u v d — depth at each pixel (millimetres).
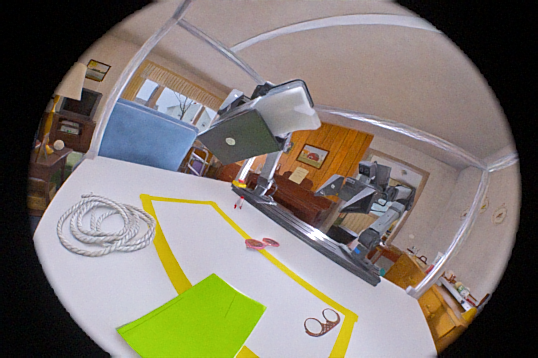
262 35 355
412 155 1734
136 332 62
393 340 161
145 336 64
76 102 765
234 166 3188
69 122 832
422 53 397
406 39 372
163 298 149
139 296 127
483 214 559
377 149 2070
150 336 67
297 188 2395
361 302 314
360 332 195
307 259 483
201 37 371
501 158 168
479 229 549
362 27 469
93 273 101
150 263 195
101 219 188
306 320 212
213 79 2392
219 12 590
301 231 635
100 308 68
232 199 764
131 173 448
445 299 276
